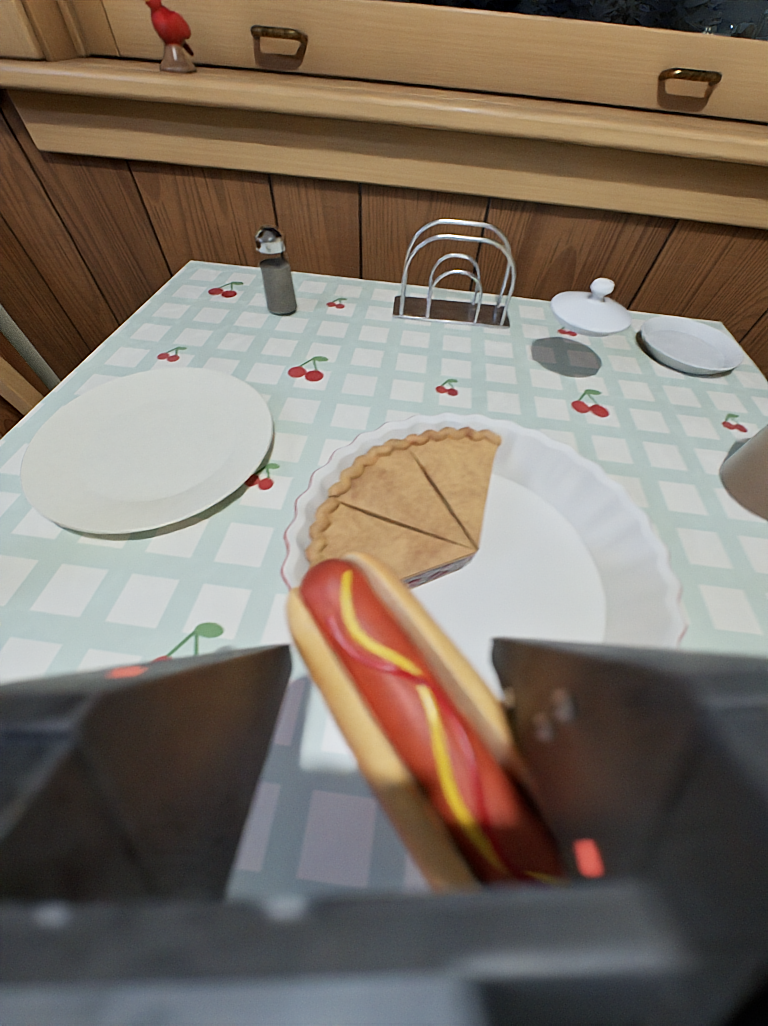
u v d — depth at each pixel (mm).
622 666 56
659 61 421
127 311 688
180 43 418
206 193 525
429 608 237
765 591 266
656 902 50
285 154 470
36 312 711
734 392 410
